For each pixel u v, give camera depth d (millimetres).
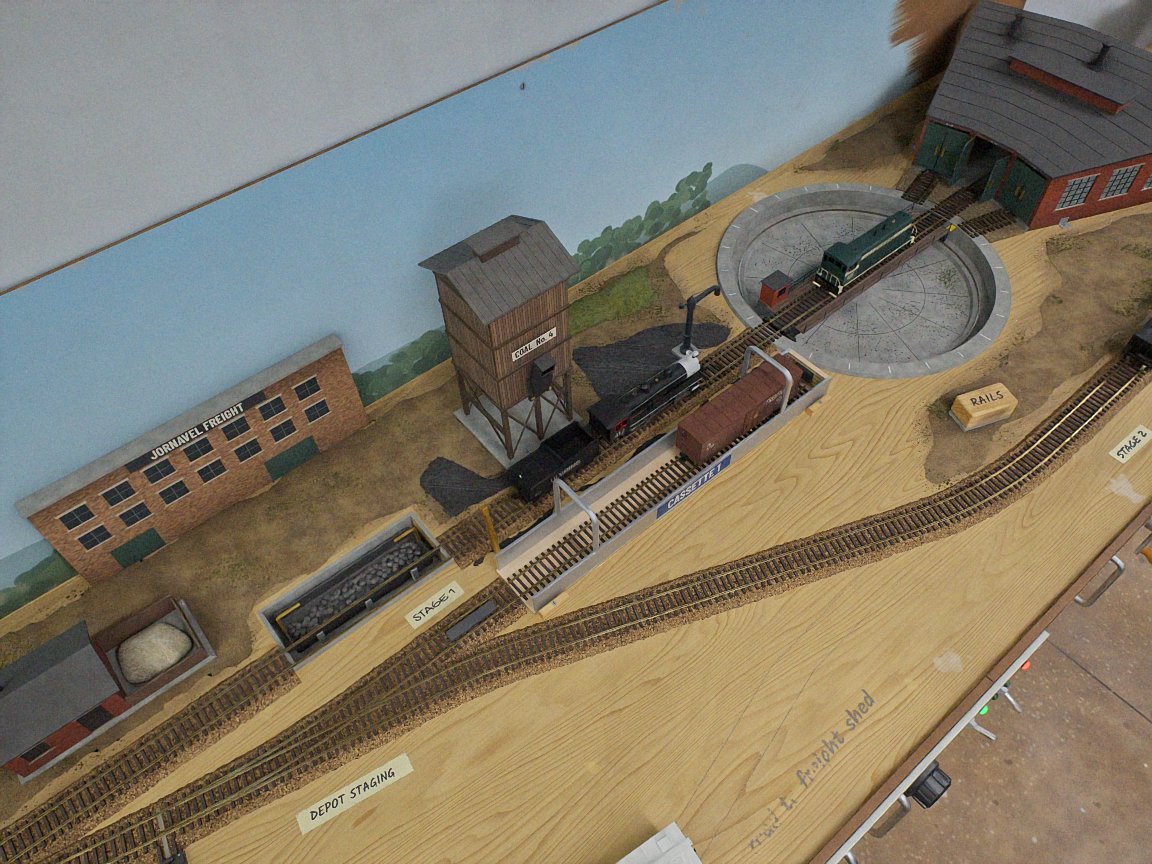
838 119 1204
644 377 943
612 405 847
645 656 746
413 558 834
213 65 617
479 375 810
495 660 739
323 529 833
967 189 1127
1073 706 1761
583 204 959
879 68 1193
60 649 701
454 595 786
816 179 1159
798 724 706
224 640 763
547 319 767
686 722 709
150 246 659
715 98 998
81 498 737
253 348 782
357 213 766
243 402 790
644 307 1011
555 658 742
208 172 664
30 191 589
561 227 959
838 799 669
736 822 661
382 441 898
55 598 794
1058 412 895
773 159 1158
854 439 886
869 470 861
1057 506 830
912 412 906
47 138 576
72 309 649
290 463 871
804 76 1087
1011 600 770
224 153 663
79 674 686
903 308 1036
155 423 762
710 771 685
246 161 678
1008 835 1614
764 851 648
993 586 779
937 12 1203
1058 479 849
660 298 1022
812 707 714
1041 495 838
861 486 850
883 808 669
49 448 708
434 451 888
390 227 800
